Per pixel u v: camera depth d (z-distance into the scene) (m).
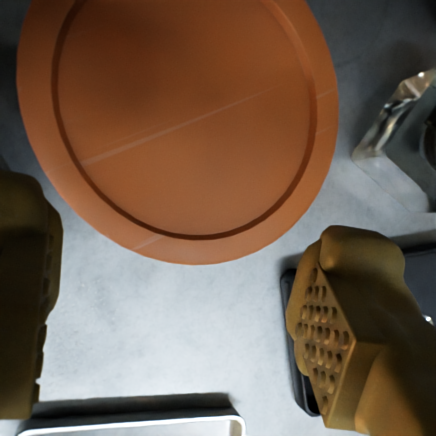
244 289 0.343
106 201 0.205
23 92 0.191
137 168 0.209
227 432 0.351
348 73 0.343
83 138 0.202
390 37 0.348
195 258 0.219
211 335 0.341
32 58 0.191
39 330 0.080
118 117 0.204
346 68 0.342
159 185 0.213
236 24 0.213
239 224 0.225
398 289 0.106
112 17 0.199
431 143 0.309
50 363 0.314
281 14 0.215
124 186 0.209
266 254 0.344
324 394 0.093
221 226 0.223
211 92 0.214
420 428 0.070
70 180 0.200
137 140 0.208
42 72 0.192
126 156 0.207
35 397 0.078
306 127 0.228
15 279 0.076
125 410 0.332
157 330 0.330
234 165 0.221
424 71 0.359
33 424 0.304
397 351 0.084
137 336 0.327
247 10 0.213
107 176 0.206
